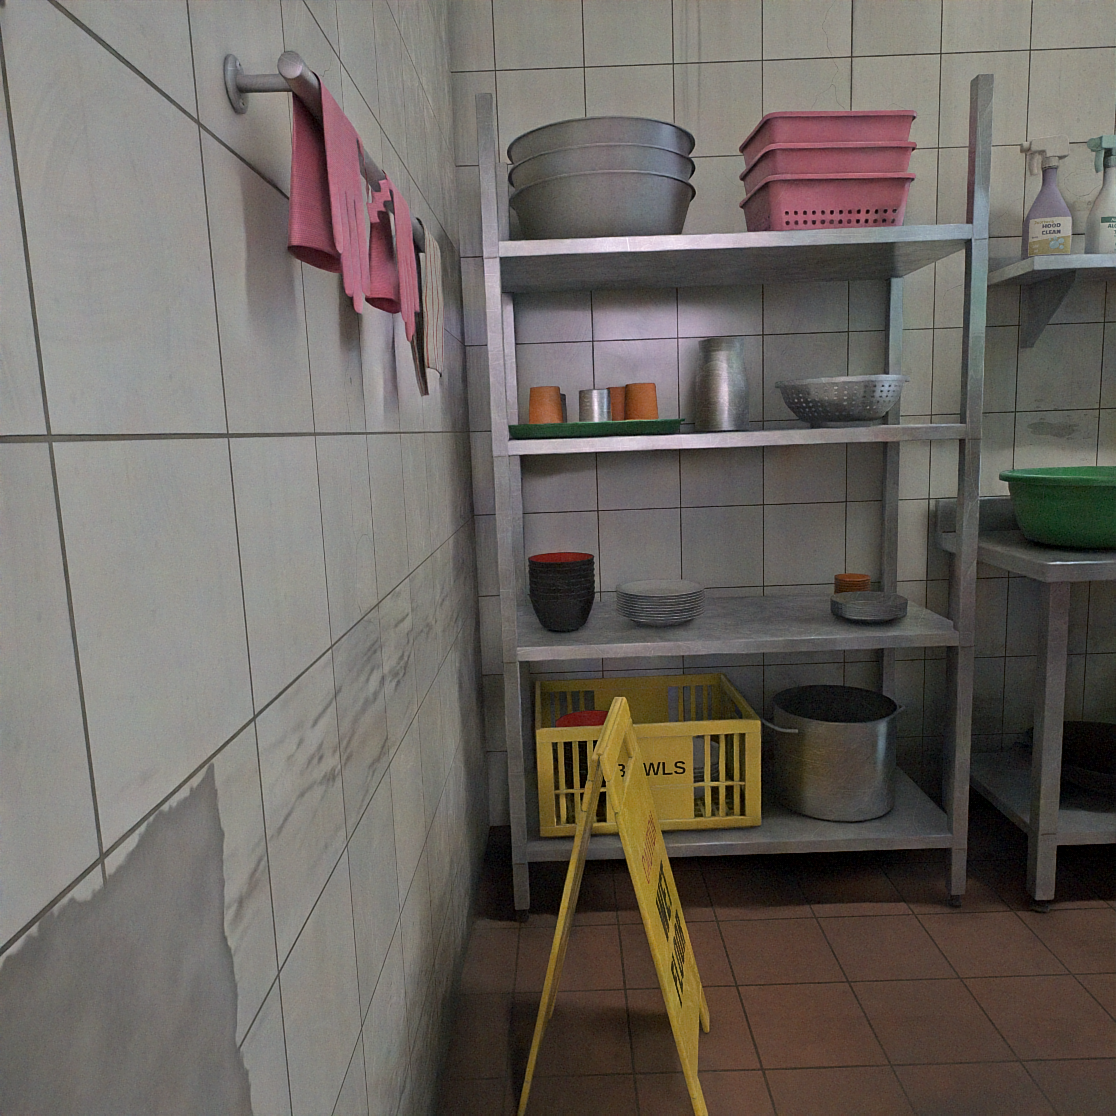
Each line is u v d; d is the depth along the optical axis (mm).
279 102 705
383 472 1052
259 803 606
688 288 1960
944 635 1637
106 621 415
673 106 1902
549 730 1697
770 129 1600
